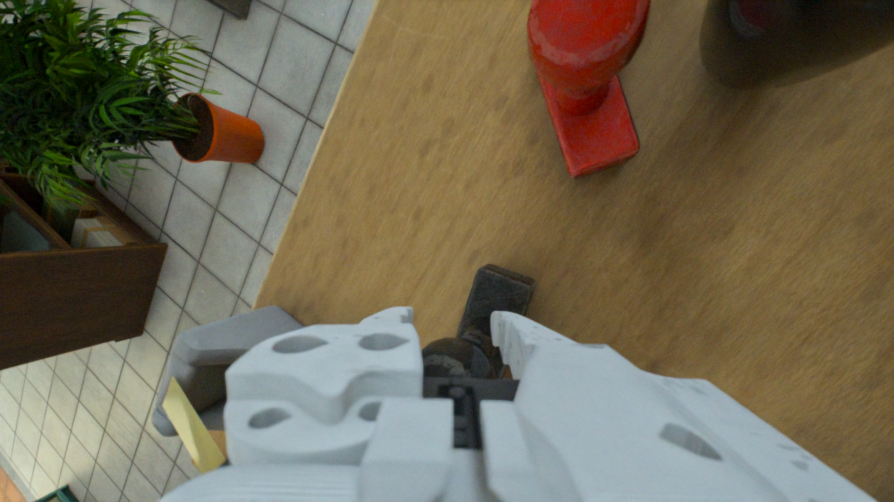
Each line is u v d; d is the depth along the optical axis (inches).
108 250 56.10
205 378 6.53
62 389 84.42
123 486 79.92
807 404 4.92
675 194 5.17
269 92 52.01
